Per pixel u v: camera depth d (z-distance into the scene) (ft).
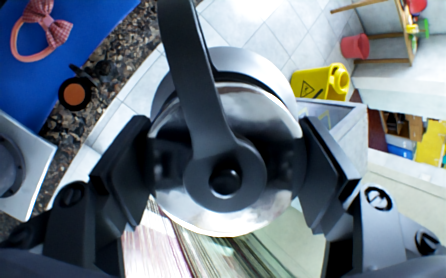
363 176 3.435
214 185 0.201
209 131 0.190
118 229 0.180
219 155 0.202
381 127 9.513
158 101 0.433
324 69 4.307
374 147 9.506
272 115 0.208
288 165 0.225
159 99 0.431
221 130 0.189
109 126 3.603
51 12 0.731
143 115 0.257
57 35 0.752
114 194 0.178
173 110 0.209
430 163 9.499
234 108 0.207
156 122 0.213
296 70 5.425
